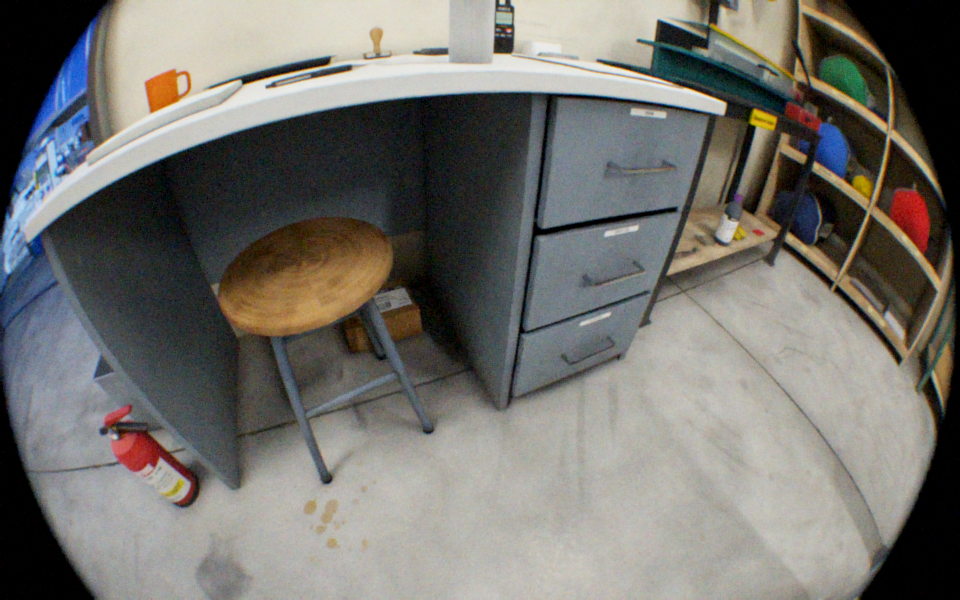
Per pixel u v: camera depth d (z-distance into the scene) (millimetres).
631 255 695
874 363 964
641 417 881
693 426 850
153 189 558
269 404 873
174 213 673
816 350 1047
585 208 561
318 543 618
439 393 937
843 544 457
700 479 731
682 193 642
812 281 1429
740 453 771
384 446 813
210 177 694
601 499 719
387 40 716
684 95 469
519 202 535
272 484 706
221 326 901
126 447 452
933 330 765
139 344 444
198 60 528
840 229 1559
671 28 756
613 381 973
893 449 611
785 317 1196
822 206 1454
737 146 1509
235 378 909
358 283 521
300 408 601
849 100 864
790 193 1562
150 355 476
